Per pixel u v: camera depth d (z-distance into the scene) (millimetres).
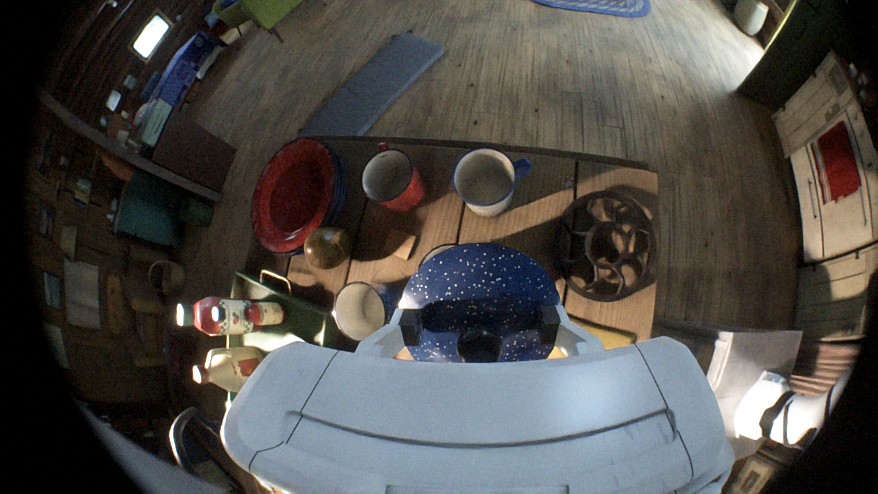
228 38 3244
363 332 353
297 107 1749
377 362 94
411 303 155
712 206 944
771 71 722
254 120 1866
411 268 418
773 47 584
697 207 967
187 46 2264
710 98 1118
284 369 81
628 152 1141
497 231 411
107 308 680
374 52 1761
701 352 730
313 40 2085
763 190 856
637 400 60
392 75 1533
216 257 1472
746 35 1192
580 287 338
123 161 783
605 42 1398
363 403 73
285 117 1747
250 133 1817
